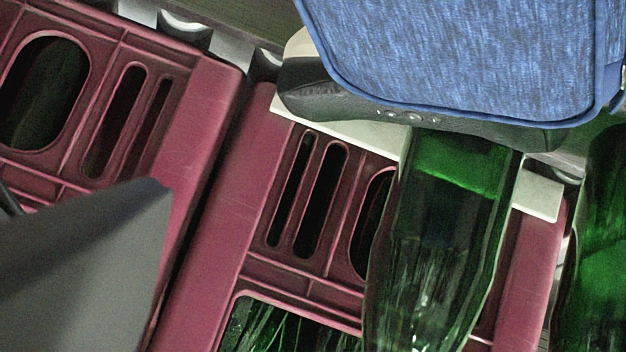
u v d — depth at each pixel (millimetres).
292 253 683
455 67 434
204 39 744
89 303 54
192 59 720
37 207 656
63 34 700
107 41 707
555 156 711
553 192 730
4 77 681
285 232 691
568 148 691
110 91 696
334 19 433
